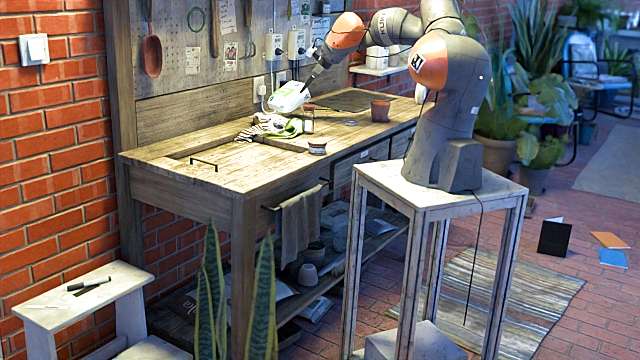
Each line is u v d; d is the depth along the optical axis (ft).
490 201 5.905
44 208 6.224
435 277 7.535
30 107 5.829
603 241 11.926
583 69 22.078
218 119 7.956
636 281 10.513
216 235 5.164
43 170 6.112
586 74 22.250
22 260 6.149
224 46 7.769
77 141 6.384
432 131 5.906
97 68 6.378
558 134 18.138
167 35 6.918
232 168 6.673
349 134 7.846
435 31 6.019
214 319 5.347
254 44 8.077
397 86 12.848
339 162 7.328
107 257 7.101
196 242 8.436
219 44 7.687
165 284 8.076
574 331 8.971
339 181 7.442
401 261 10.755
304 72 9.418
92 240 6.863
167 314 7.470
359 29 7.582
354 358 7.296
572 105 15.396
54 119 6.081
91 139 6.520
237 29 7.911
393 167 6.511
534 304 9.574
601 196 14.401
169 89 7.140
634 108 23.668
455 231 12.082
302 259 9.004
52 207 6.303
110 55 6.370
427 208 5.544
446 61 5.622
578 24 23.954
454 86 5.753
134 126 6.773
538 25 18.658
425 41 5.796
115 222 7.080
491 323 6.686
